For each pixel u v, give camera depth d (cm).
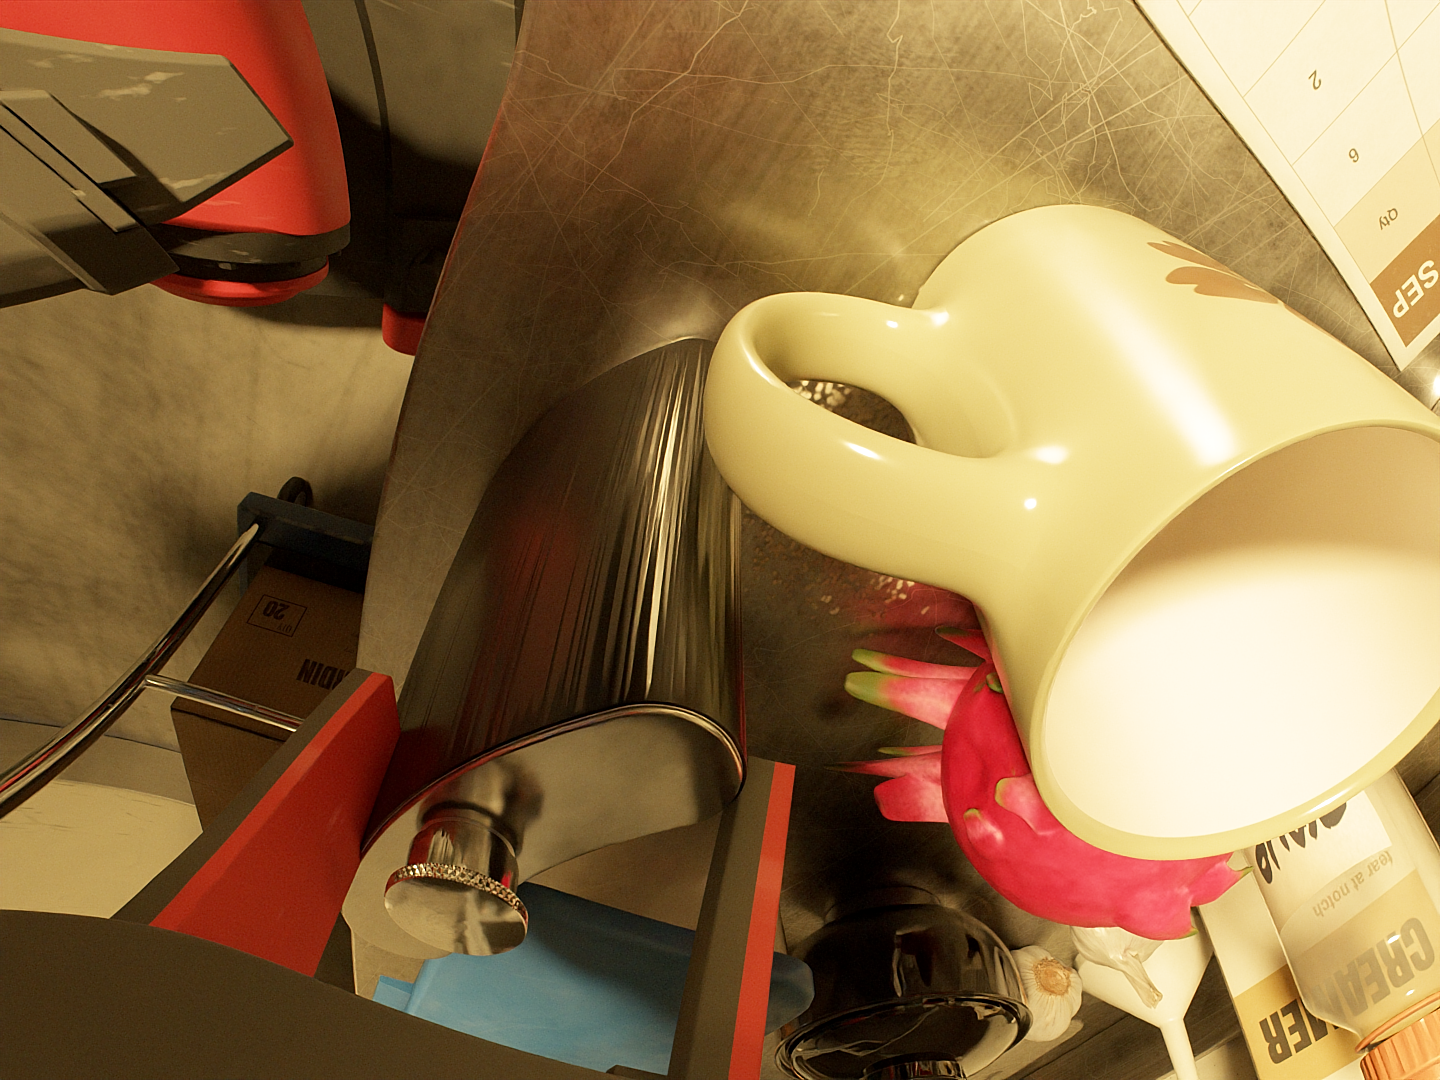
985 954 32.7
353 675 10.6
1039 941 43.8
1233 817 15.3
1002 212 16.7
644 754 9.7
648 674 9.6
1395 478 13.2
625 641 10.0
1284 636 17.1
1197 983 44.0
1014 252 15.1
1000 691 19.1
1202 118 14.9
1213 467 8.7
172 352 79.6
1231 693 17.3
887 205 16.4
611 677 9.6
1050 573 10.5
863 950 31.8
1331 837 21.7
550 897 20.1
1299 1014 31.1
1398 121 14.9
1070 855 19.4
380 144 57.7
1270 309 10.9
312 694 81.6
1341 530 15.9
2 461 86.3
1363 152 15.4
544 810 10.2
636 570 11.1
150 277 19.9
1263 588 18.1
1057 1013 39.8
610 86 13.1
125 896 108.4
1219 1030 48.5
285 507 86.3
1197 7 13.0
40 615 103.1
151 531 96.0
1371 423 8.2
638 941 21.2
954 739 22.3
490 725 9.7
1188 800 15.6
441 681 11.5
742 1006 7.8
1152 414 9.8
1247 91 14.2
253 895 7.4
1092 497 10.0
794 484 10.7
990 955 32.9
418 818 10.0
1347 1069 27.7
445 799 9.8
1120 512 9.6
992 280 14.9
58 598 101.3
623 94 13.3
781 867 9.8
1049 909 21.1
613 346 17.9
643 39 12.5
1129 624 19.5
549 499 13.9
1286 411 8.5
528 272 16.0
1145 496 9.3
